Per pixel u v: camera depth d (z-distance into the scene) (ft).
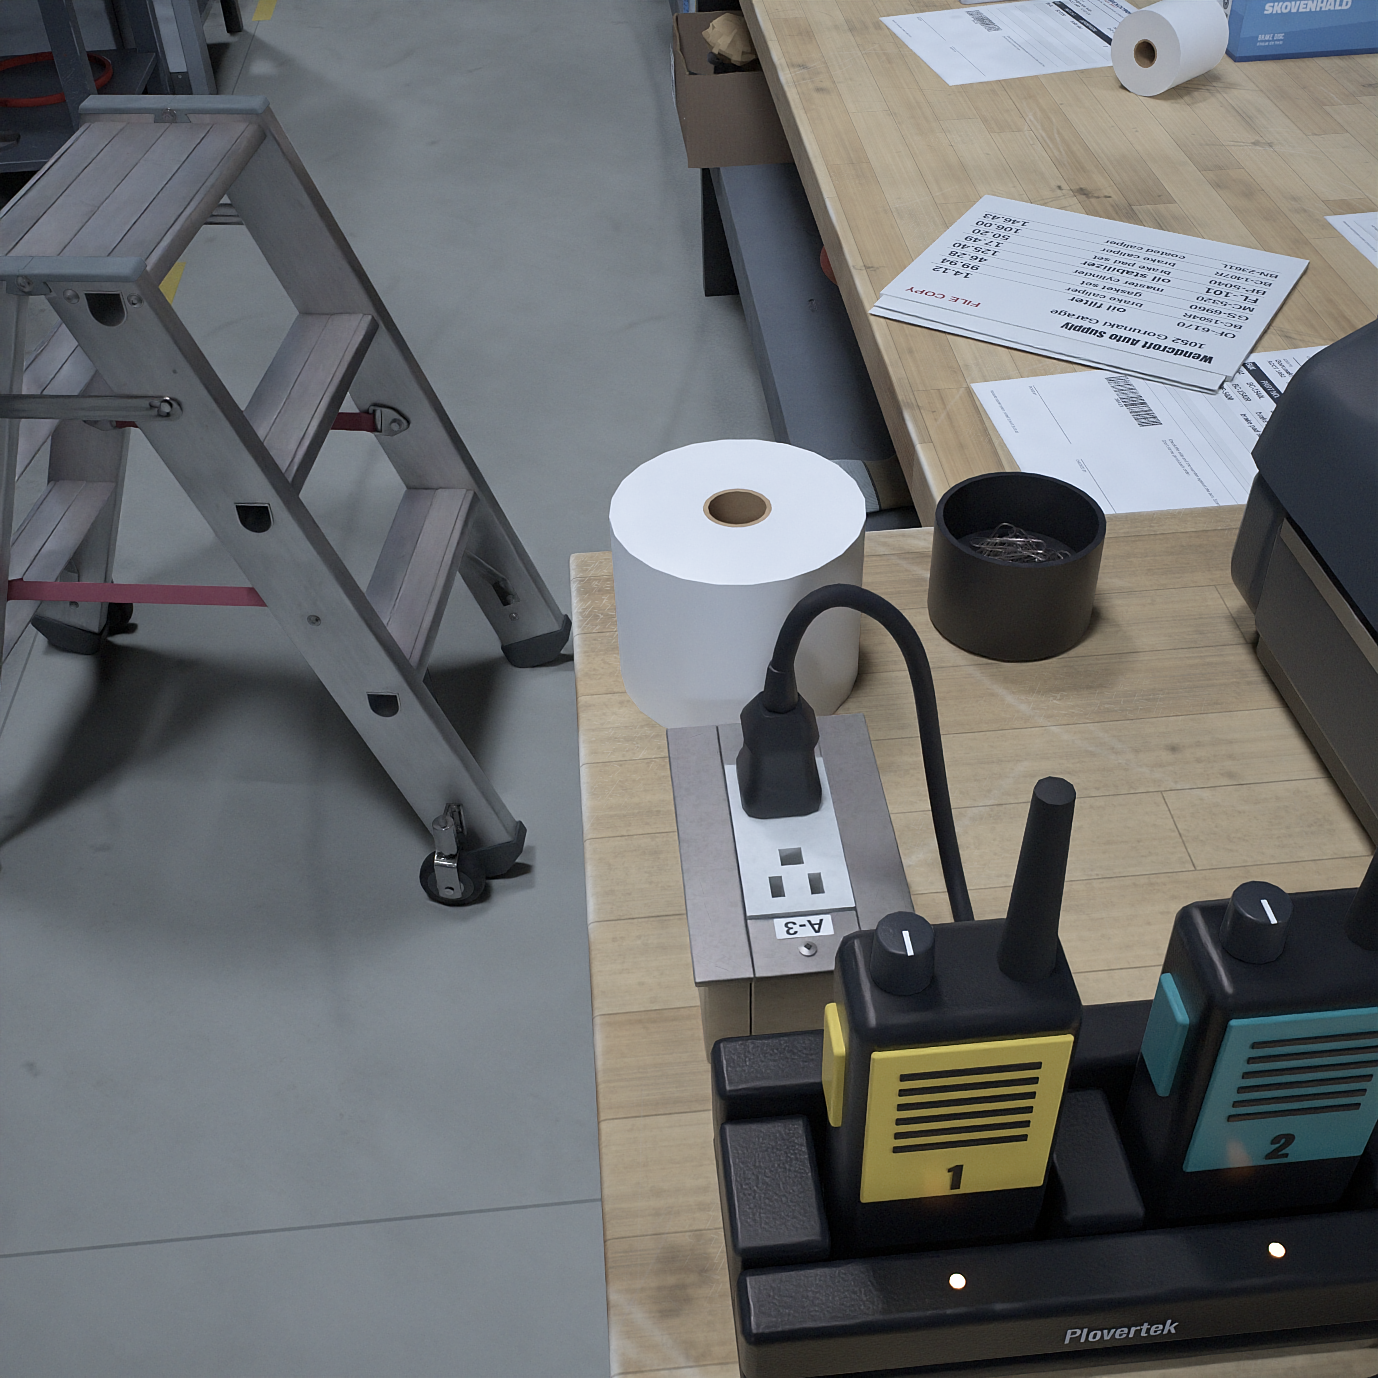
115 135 5.480
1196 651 2.168
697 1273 1.495
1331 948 1.233
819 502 2.010
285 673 7.104
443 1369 4.649
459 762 5.716
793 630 1.598
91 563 6.894
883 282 4.144
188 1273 4.903
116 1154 5.234
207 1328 4.766
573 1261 4.898
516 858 6.011
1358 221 4.331
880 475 5.804
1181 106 5.005
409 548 6.171
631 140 11.675
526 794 6.472
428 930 5.933
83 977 5.808
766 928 1.616
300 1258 4.931
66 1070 5.496
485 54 13.162
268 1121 5.315
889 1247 1.390
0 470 5.017
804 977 1.576
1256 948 1.212
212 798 6.505
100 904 6.079
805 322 6.867
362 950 5.869
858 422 6.230
